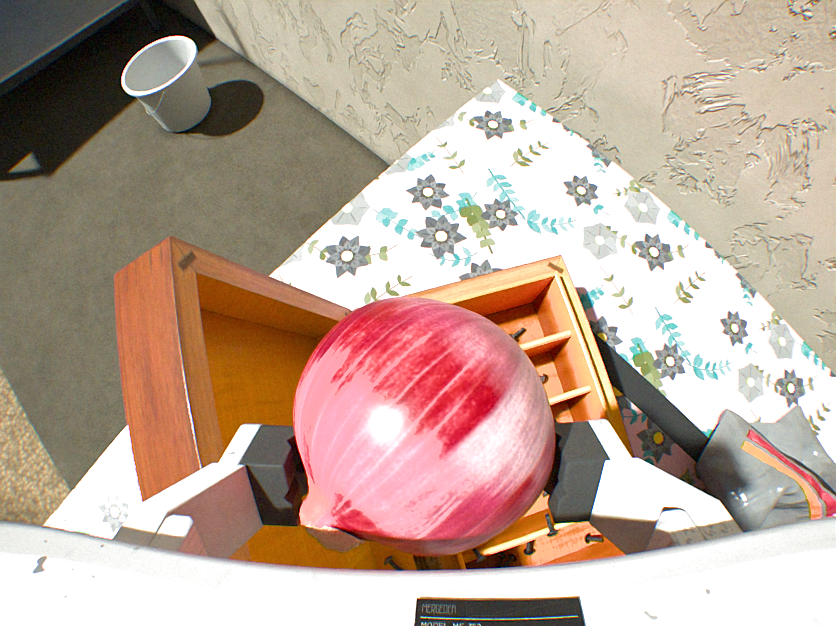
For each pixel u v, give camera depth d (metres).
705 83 0.488
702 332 0.536
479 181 0.586
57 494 1.130
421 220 0.567
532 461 0.074
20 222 1.370
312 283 0.540
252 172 1.427
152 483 0.196
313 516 0.082
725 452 0.441
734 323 0.541
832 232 0.482
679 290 0.551
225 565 0.051
